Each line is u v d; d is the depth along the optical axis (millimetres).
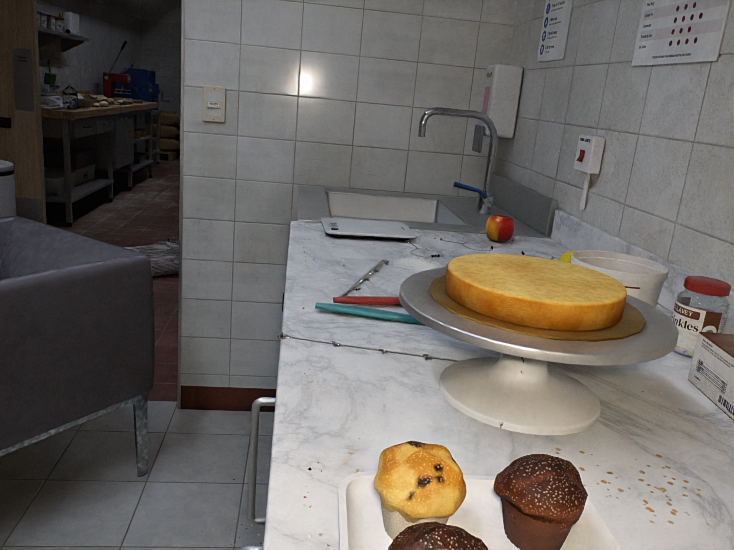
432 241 1570
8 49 3741
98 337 1769
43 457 2099
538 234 1784
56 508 1864
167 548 1748
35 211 4009
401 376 797
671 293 1174
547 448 659
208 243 2316
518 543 499
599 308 650
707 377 821
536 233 1795
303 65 2180
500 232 1604
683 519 562
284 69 2178
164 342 3088
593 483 604
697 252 1138
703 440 707
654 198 1284
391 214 2237
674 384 850
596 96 1563
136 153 7578
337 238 1508
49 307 1628
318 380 761
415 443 504
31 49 3754
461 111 1941
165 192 7015
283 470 579
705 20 1147
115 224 5351
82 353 1737
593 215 1542
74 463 2083
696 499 594
